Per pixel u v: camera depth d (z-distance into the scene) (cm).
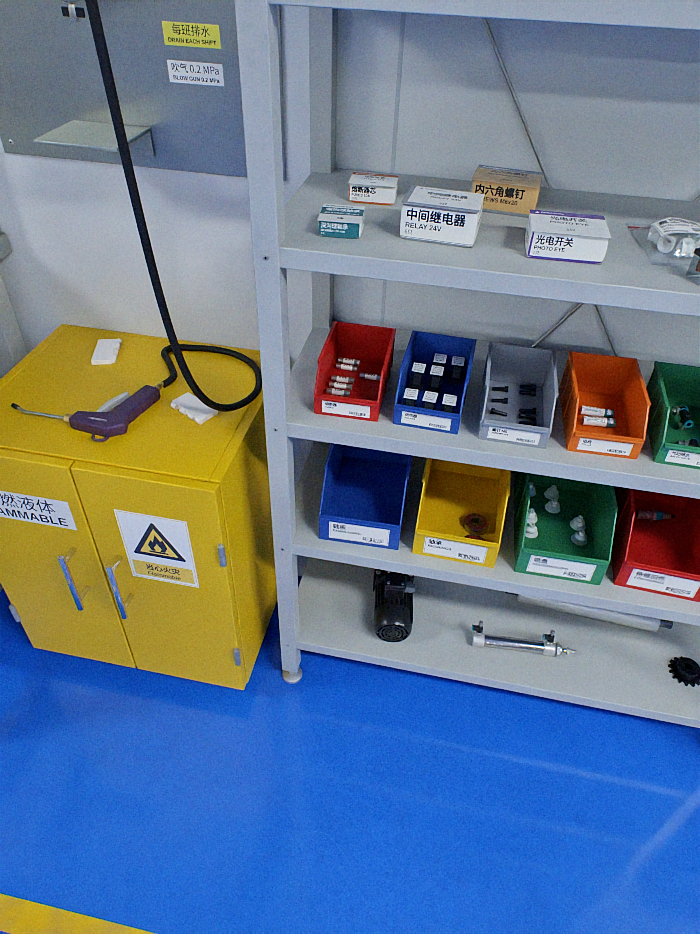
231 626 126.7
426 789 133.9
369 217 91.8
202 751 138.4
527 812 131.1
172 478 105.0
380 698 148.7
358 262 82.5
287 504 113.2
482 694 150.2
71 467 106.3
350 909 117.8
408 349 104.8
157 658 140.5
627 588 114.8
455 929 116.0
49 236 127.4
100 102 108.6
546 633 144.1
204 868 122.0
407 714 146.0
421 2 64.0
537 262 82.1
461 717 145.8
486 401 97.6
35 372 126.0
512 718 146.0
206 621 127.4
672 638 144.2
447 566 117.3
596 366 106.6
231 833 126.6
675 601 113.0
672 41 89.0
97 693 147.6
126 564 120.4
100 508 111.3
